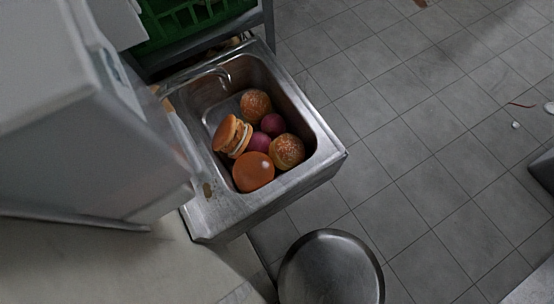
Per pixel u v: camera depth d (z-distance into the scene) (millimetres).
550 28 1894
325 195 1430
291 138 669
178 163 232
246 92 757
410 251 1316
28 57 124
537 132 1569
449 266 1288
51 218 184
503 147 1533
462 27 1900
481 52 1809
